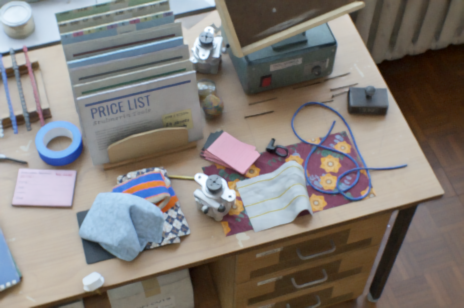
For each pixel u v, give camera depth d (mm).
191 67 2058
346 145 2160
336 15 2093
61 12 2113
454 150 3029
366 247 2325
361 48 2350
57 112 2211
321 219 2035
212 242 1996
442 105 3145
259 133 2179
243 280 2246
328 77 2289
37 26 2384
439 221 2861
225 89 2261
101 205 1979
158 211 1963
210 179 1965
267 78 2188
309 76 2254
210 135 2159
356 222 2163
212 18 2409
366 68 2309
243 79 2214
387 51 3086
